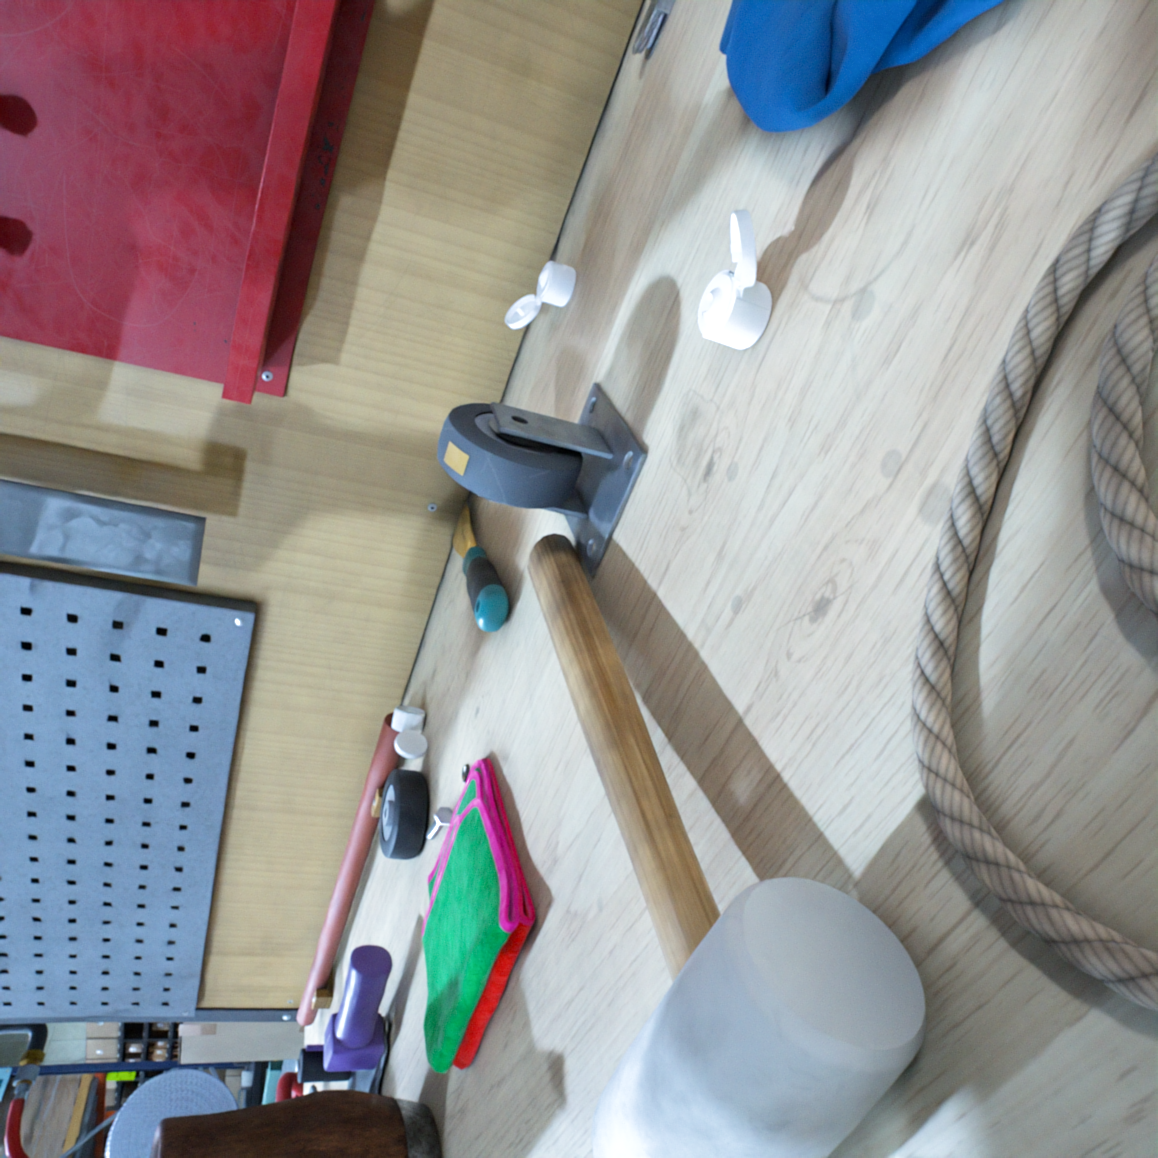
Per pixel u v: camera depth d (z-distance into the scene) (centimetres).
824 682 24.0
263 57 46.4
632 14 50.0
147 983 95.5
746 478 29.9
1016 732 17.5
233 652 70.0
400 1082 59.4
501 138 52.9
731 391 31.9
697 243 36.8
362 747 82.3
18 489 53.2
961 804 17.5
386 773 74.1
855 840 21.5
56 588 62.3
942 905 18.4
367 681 77.4
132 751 73.7
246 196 50.8
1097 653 16.0
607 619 39.1
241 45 45.8
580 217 54.2
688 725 30.7
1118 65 17.5
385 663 76.7
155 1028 1019.0
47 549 56.2
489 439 38.8
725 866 26.8
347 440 63.0
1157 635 14.8
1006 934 16.7
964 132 21.8
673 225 39.7
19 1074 94.6
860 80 25.1
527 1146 36.8
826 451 25.7
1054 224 18.5
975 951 17.3
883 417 23.4
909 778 20.2
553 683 44.1
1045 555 17.5
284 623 71.4
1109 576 16.0
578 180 56.3
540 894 40.8
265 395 59.3
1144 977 13.1
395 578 71.5
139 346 54.6
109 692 69.3
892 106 25.0
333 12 40.4
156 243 51.0
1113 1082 14.0
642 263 42.6
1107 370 15.7
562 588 38.9
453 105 50.9
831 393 25.9
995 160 20.5
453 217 55.2
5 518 54.1
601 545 40.5
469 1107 44.9
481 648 57.9
